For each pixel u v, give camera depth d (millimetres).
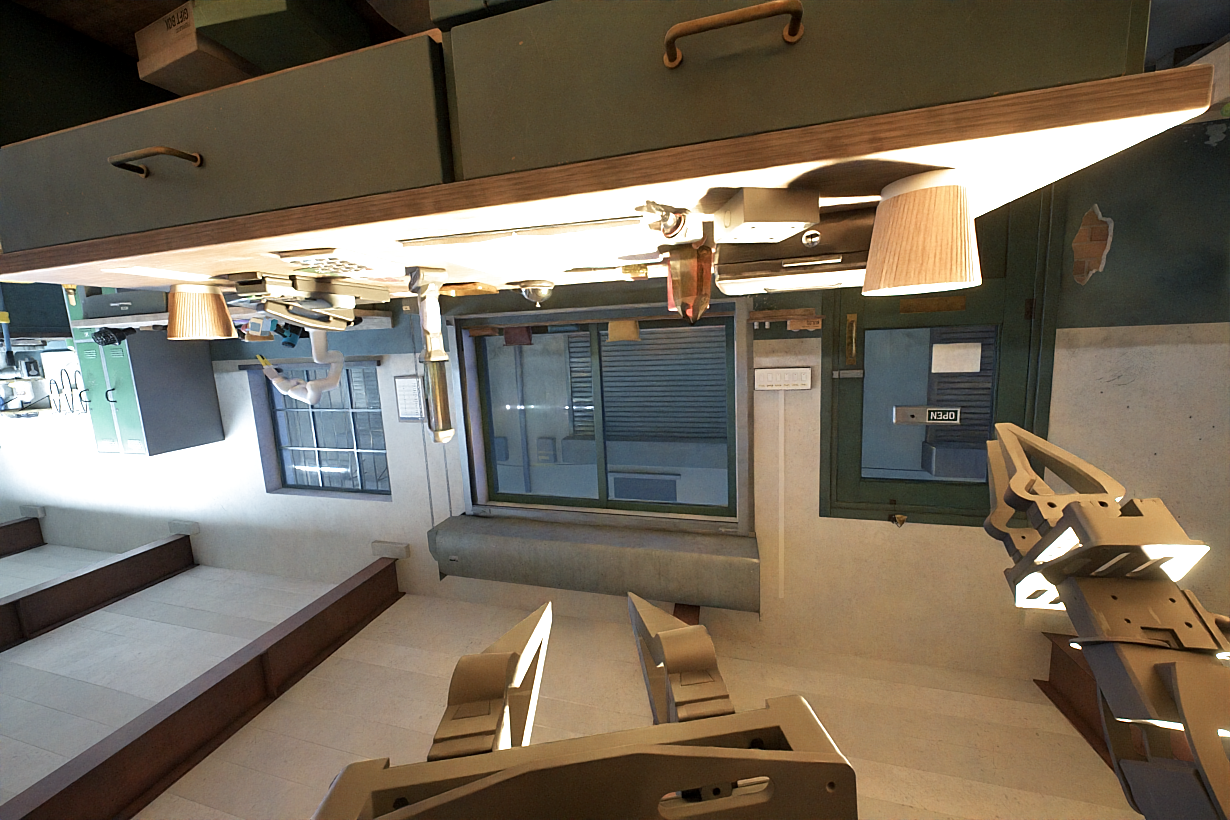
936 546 2097
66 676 2369
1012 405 1939
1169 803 189
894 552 2151
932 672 2142
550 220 479
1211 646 206
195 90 796
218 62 722
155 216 564
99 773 1587
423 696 2128
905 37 332
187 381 3056
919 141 328
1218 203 1672
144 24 730
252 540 3358
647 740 118
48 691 2268
